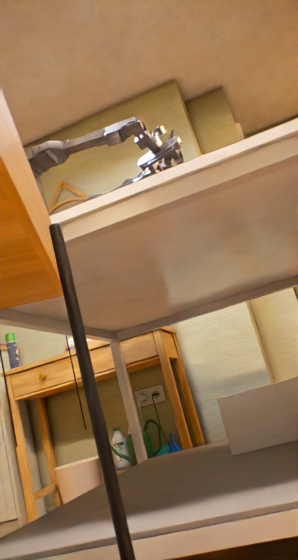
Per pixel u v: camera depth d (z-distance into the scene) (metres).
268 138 0.805
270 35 2.612
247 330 2.373
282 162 0.810
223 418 1.425
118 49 2.431
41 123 2.840
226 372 2.368
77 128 2.901
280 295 2.599
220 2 2.307
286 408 1.376
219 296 1.940
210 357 2.405
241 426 1.405
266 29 2.560
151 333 2.203
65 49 2.344
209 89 2.932
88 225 0.893
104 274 1.277
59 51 2.347
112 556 0.770
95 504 1.154
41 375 2.304
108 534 0.800
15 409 2.347
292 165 0.918
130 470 1.723
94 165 2.817
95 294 1.444
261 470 1.026
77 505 1.214
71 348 2.511
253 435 1.390
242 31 2.530
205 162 0.833
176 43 2.493
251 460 1.205
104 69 2.542
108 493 0.611
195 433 2.310
